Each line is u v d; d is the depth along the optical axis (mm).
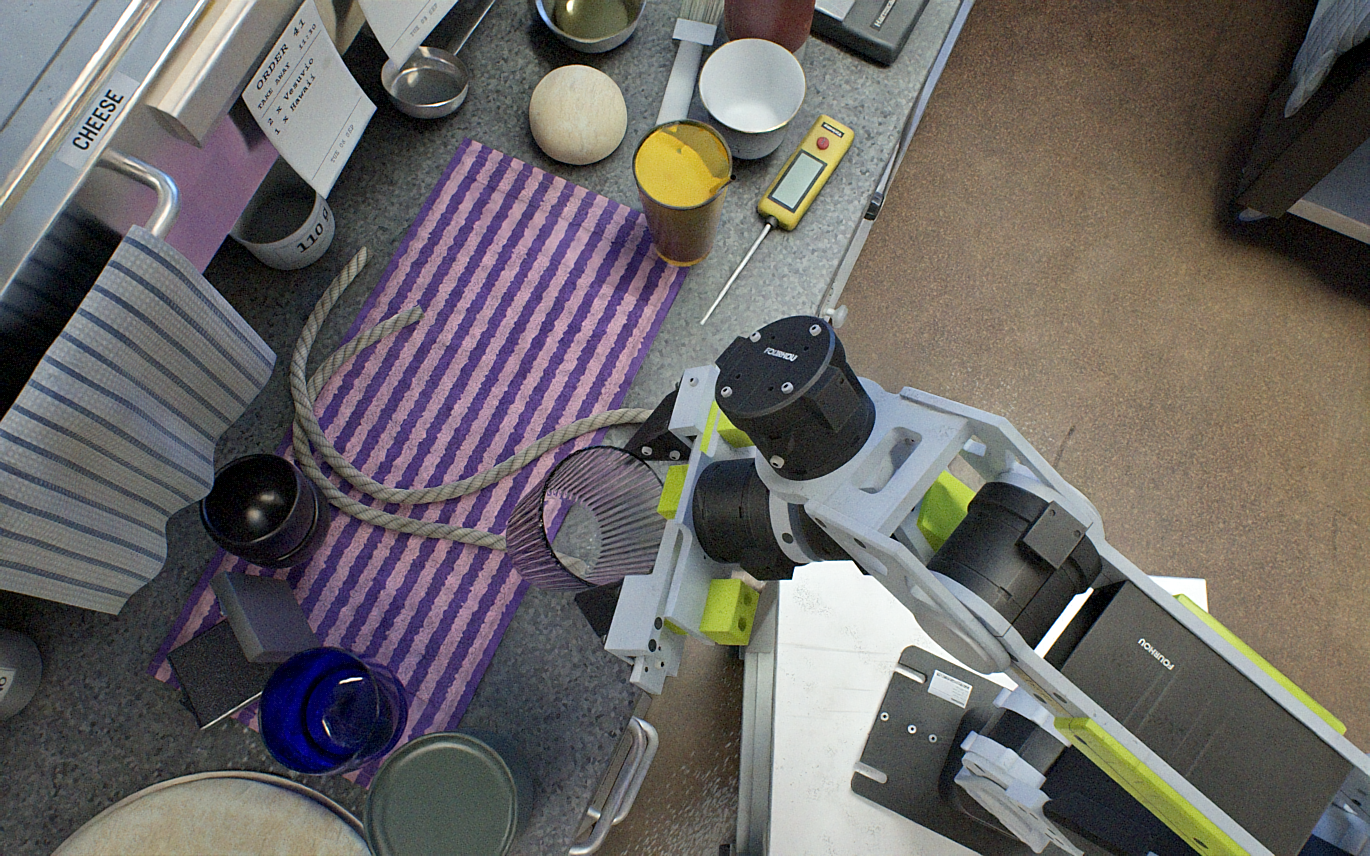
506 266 901
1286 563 1717
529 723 801
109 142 572
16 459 542
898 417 477
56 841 778
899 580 446
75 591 626
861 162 934
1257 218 1867
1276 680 433
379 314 889
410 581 826
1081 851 653
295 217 917
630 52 966
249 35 620
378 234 915
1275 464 1763
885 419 481
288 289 901
